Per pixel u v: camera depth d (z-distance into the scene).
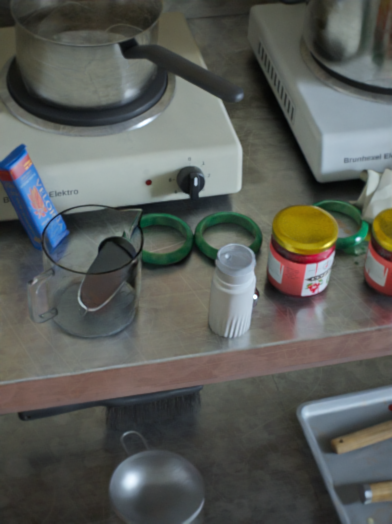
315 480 1.832
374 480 1.835
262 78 1.476
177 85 1.335
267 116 1.420
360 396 1.937
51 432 1.873
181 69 1.165
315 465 1.853
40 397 1.129
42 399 1.132
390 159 1.314
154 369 1.140
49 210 1.216
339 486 1.824
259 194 1.316
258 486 1.819
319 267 1.168
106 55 1.217
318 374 1.990
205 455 1.857
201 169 1.262
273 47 1.406
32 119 1.269
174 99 1.315
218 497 1.801
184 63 1.172
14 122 1.271
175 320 1.172
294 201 1.310
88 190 1.242
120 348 1.142
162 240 1.254
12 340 1.141
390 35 1.270
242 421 1.910
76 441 1.863
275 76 1.404
